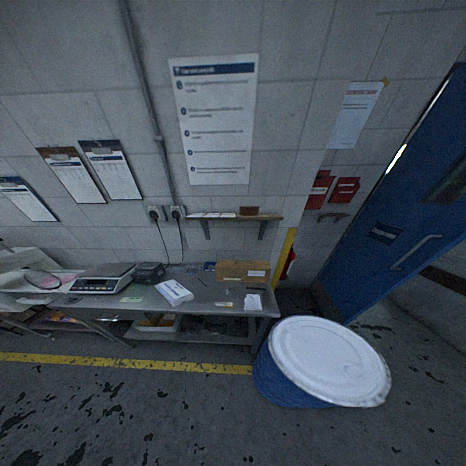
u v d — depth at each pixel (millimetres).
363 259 1171
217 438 848
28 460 784
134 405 982
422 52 709
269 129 587
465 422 898
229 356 1266
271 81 501
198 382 1097
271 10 412
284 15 417
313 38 440
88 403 993
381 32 678
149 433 868
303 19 419
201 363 1216
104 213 889
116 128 608
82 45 469
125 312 776
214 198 792
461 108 692
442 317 1409
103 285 822
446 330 1378
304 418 919
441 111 771
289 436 853
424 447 813
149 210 822
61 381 1110
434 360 1223
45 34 458
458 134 691
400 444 823
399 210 929
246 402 991
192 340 1208
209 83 509
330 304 1538
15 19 442
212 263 1107
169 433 867
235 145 626
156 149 652
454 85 730
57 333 1486
